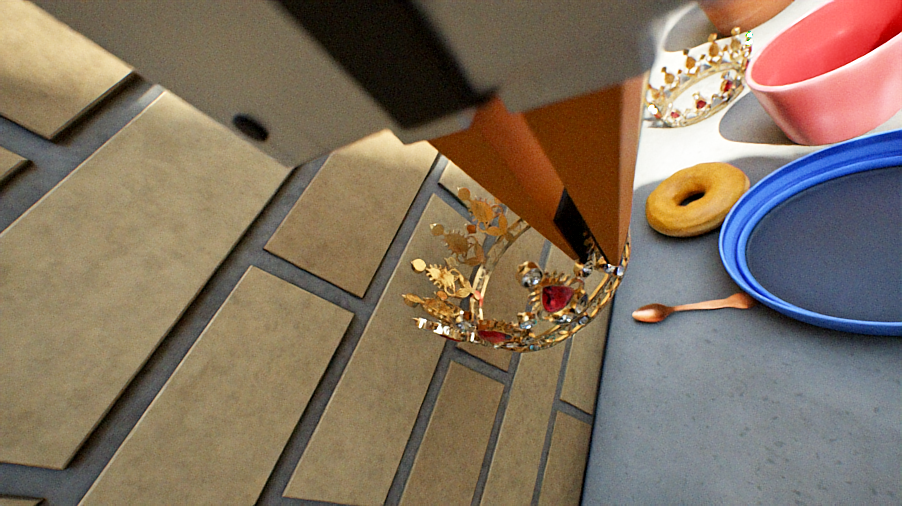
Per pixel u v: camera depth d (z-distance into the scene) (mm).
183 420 138
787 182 295
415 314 218
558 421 302
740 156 361
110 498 122
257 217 165
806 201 286
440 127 65
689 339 304
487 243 273
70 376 120
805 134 297
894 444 189
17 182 120
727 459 241
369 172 209
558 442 298
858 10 266
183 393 139
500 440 253
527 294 295
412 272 220
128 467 126
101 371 125
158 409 133
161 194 142
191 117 153
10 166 117
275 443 158
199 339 144
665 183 379
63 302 121
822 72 308
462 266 249
